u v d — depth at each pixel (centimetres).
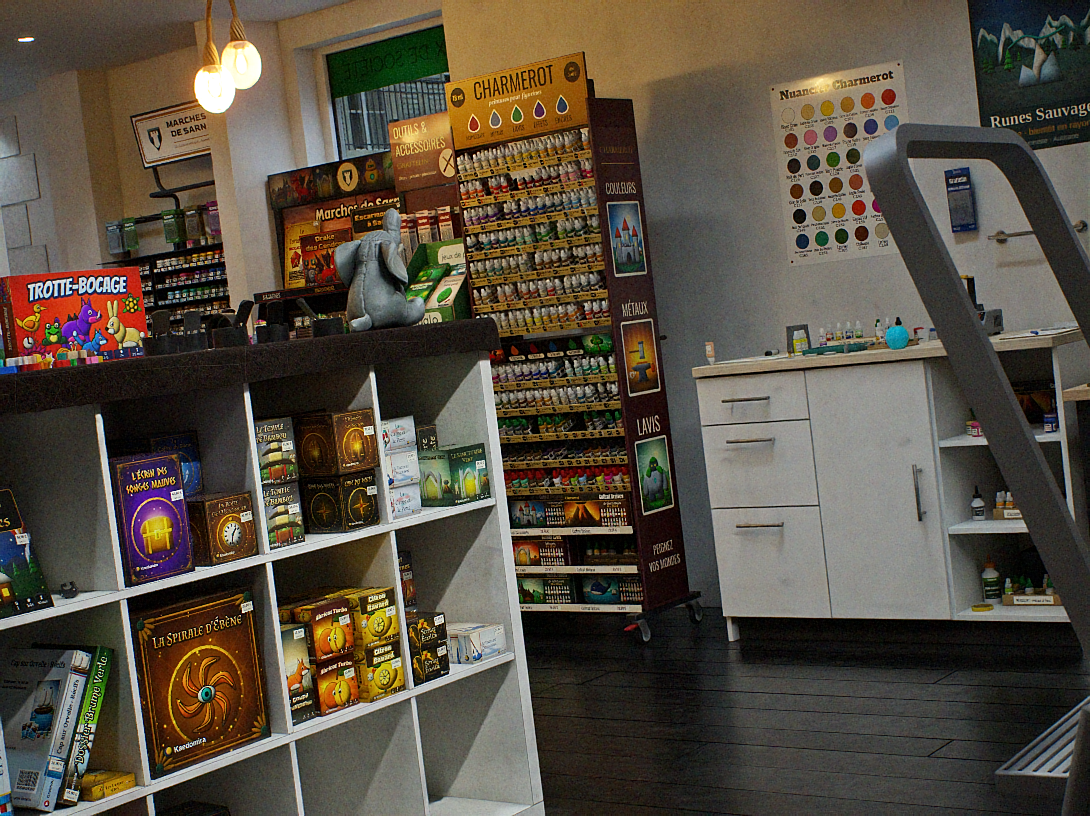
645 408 583.8
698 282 622.3
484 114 595.6
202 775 353.0
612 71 634.0
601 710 493.9
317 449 354.4
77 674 304.0
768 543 553.6
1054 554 156.4
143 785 308.7
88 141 837.6
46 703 303.8
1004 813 359.9
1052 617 501.3
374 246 380.6
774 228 601.1
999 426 158.0
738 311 613.6
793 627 558.6
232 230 752.8
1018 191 193.4
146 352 337.0
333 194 738.6
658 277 632.3
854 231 582.7
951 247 562.7
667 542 589.3
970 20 549.8
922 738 424.4
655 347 590.7
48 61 803.5
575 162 582.9
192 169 819.3
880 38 569.1
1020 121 543.8
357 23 746.1
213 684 324.9
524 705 392.9
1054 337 490.0
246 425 333.1
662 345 634.7
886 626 538.4
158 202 836.5
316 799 384.9
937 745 416.7
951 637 525.6
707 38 608.4
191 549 321.1
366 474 358.6
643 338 585.4
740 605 562.7
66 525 313.4
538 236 589.8
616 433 577.6
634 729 467.6
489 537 391.9
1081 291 190.9
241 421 333.8
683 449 634.5
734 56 602.7
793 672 512.8
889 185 161.6
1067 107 534.4
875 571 531.8
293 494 345.5
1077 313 191.4
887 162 162.0
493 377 605.6
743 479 556.5
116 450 337.6
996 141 184.6
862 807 375.3
